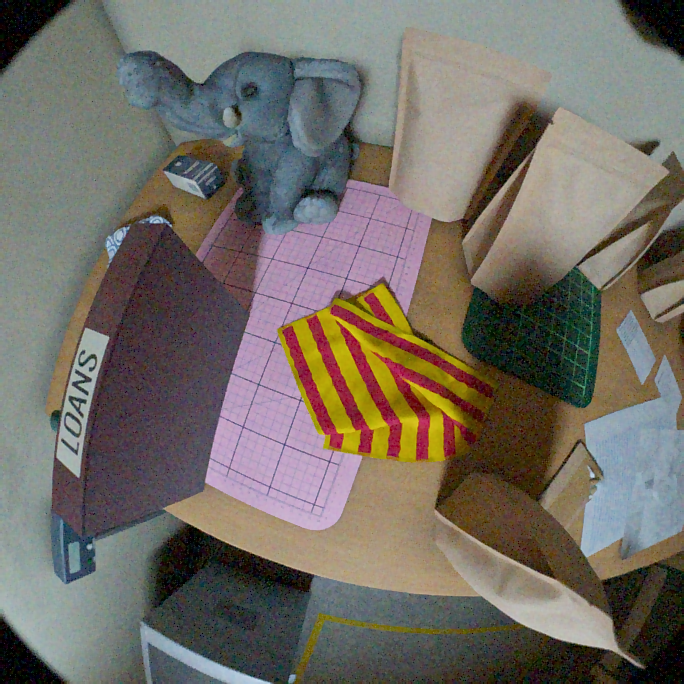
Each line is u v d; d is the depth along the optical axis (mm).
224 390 275
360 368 284
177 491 200
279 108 180
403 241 328
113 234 335
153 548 630
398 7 157
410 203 333
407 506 248
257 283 316
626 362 278
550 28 110
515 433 263
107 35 129
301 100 181
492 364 284
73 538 275
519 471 251
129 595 458
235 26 193
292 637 523
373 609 850
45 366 291
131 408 141
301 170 258
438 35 138
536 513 146
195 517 244
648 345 282
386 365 284
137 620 455
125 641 353
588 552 206
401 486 254
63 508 91
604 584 728
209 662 322
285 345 293
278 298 310
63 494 93
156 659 299
